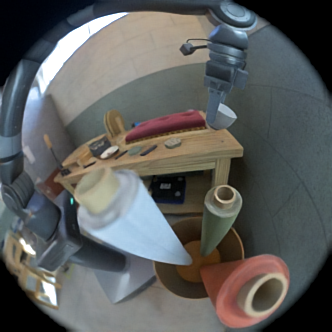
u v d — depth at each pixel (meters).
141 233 0.085
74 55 0.345
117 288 0.369
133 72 0.579
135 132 0.508
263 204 0.317
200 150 0.341
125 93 0.708
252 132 0.358
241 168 0.552
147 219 0.087
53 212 0.211
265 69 0.118
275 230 0.208
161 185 0.951
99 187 0.065
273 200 0.249
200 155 0.340
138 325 0.221
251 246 0.357
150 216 0.092
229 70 0.085
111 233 0.065
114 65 0.523
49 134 0.735
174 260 0.209
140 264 0.498
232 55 0.071
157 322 0.257
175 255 0.188
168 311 0.344
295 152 0.134
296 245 0.087
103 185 0.067
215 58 0.091
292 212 0.143
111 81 0.627
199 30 0.258
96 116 0.865
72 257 0.229
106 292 0.336
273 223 0.229
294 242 0.099
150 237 0.094
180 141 0.396
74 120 0.895
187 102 0.714
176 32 0.305
